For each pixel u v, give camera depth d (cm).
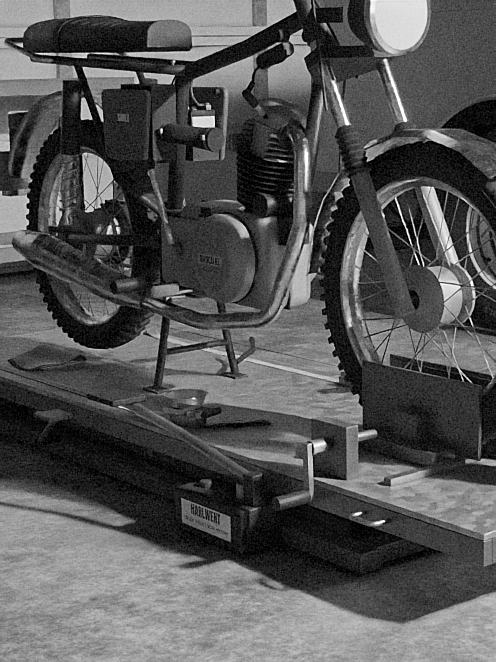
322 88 276.4
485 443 270.9
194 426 301.0
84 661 225.7
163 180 692.9
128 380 348.4
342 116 276.9
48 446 344.6
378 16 268.8
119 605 248.8
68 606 248.9
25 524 294.2
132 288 315.9
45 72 645.7
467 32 467.1
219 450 285.3
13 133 389.5
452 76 474.9
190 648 229.7
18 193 398.4
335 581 257.9
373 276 622.3
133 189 341.1
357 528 286.9
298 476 266.0
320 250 298.7
